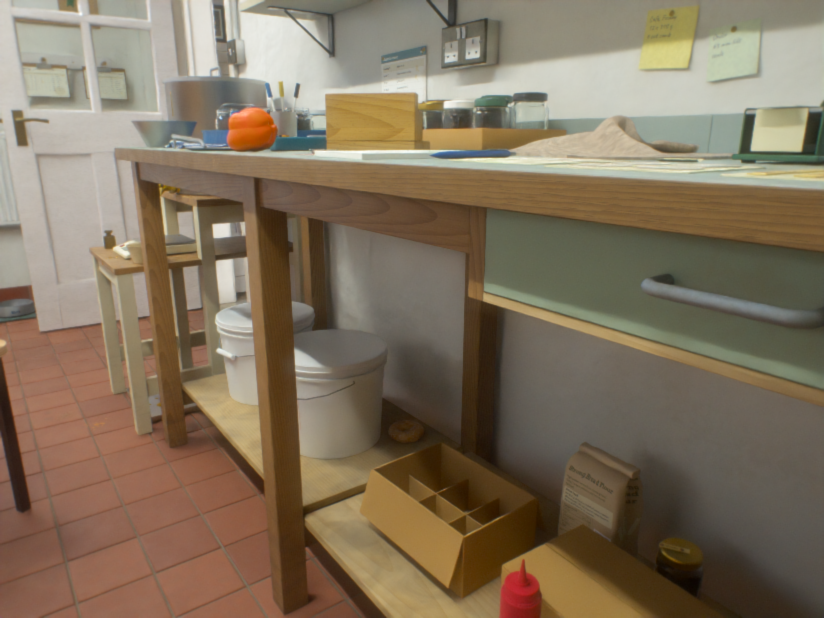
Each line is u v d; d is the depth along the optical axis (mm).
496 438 1493
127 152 1518
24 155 2755
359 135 921
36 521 1507
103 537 1447
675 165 493
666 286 382
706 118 932
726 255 380
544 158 656
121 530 1473
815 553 922
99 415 2085
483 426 1436
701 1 927
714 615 789
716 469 1031
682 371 1053
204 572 1331
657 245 418
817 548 918
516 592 761
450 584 1002
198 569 1340
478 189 494
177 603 1242
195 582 1301
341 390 1358
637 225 381
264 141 1047
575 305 485
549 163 555
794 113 544
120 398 2221
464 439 1466
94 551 1400
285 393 1097
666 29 975
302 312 1748
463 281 1498
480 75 1337
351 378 1351
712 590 1074
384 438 1509
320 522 1178
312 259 2007
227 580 1307
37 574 1324
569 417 1284
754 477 979
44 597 1257
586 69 1113
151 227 1688
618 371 1162
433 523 1002
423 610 959
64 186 2884
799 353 355
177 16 3021
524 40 1220
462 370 1559
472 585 991
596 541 934
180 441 1878
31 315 3245
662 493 1126
